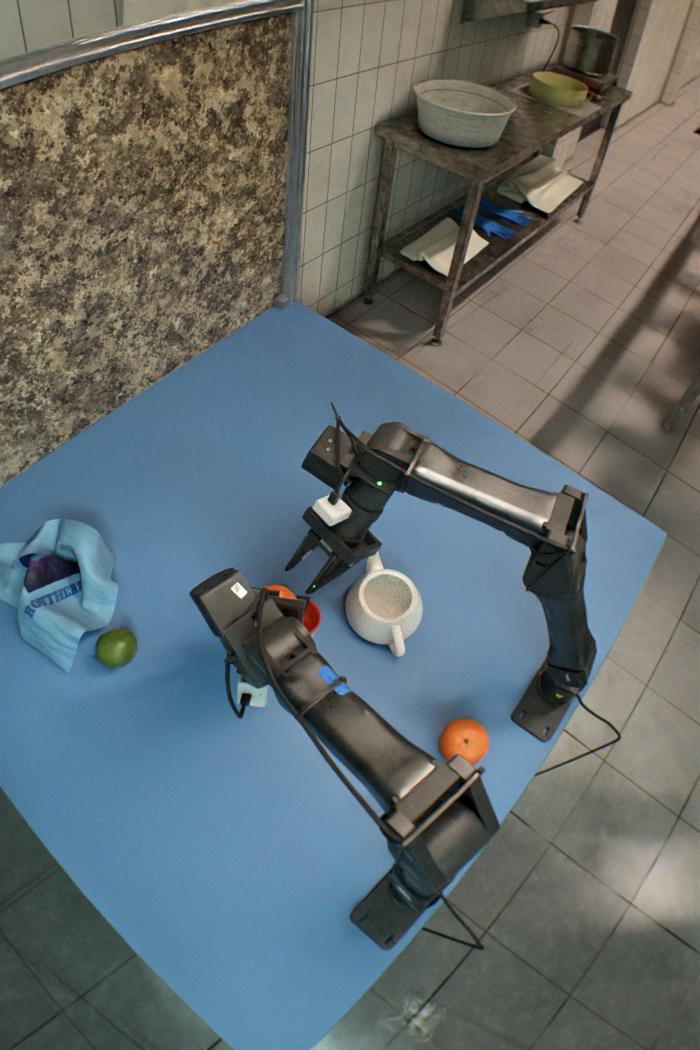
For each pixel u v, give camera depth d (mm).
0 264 902
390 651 942
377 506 791
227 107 1073
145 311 1216
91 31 1245
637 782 1386
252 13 953
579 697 837
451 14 2168
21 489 1152
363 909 657
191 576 1036
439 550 1076
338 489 747
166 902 668
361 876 697
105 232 1029
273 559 1063
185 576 1036
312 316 1534
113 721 852
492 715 860
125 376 1275
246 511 1133
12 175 834
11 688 877
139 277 1152
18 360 1032
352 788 443
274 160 1254
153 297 1211
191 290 1288
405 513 1133
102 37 783
